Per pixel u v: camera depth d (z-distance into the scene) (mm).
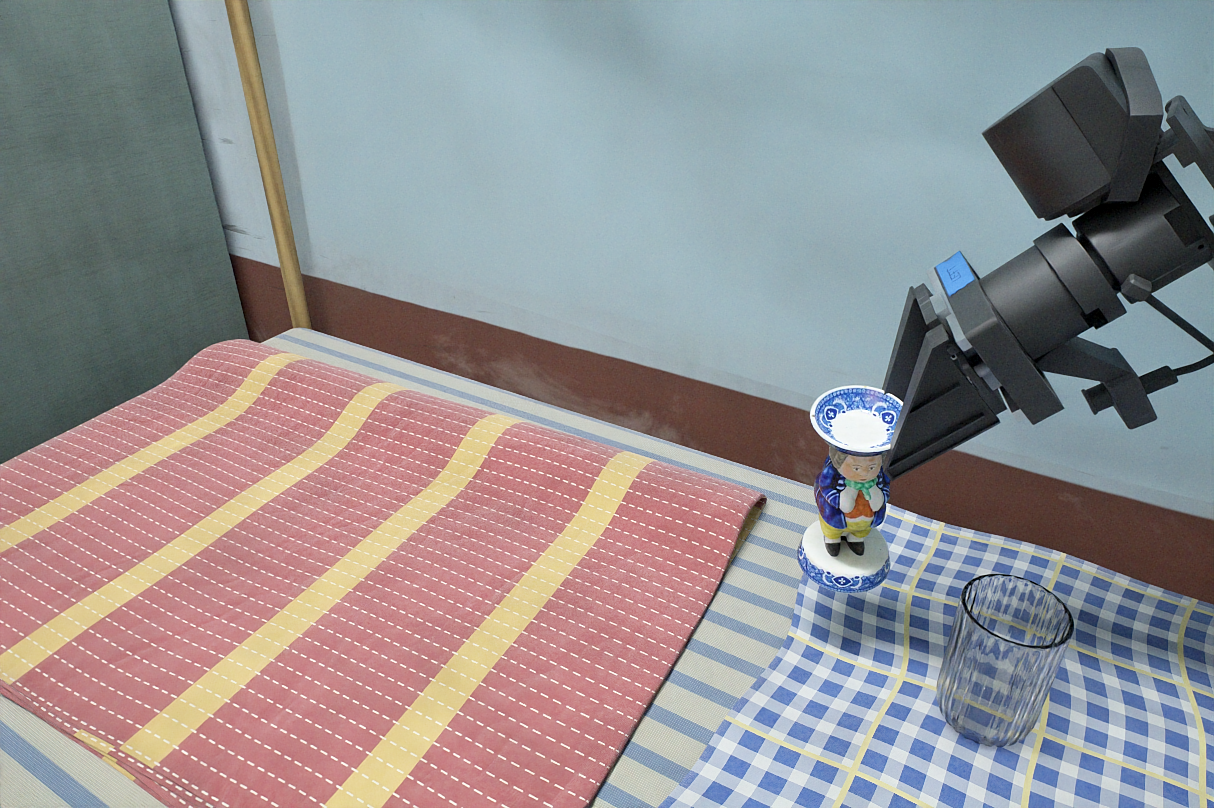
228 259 1244
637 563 707
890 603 674
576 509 762
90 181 1046
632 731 566
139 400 941
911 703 589
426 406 879
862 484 547
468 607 664
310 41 1003
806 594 683
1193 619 658
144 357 1170
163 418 908
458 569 702
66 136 1008
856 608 669
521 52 860
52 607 661
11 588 680
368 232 1097
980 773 541
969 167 689
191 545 730
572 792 525
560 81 851
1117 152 418
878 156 723
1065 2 608
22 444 1058
